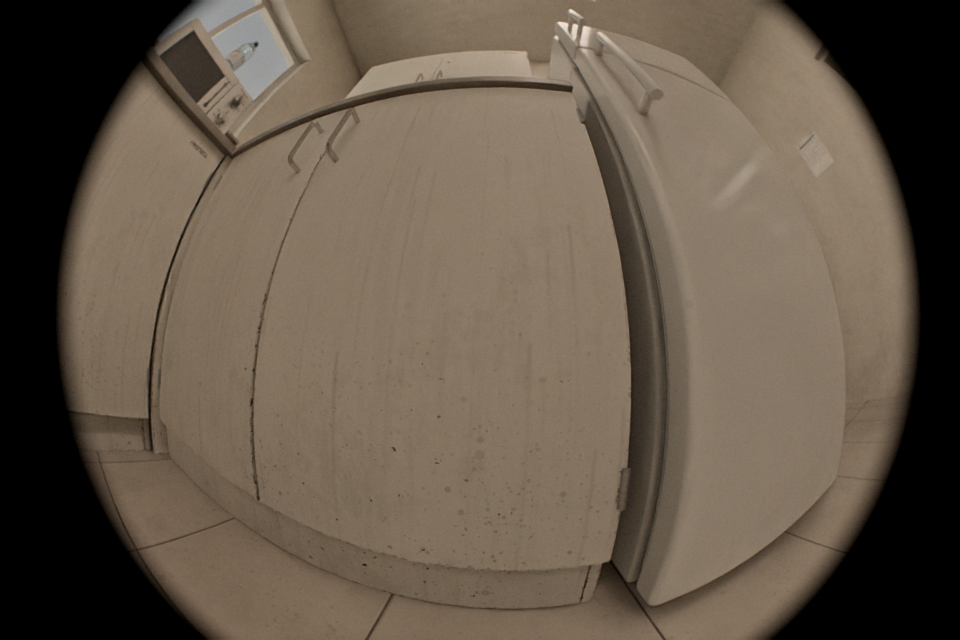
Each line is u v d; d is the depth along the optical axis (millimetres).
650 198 246
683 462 166
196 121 226
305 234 292
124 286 149
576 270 261
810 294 186
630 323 313
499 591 186
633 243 301
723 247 208
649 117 270
